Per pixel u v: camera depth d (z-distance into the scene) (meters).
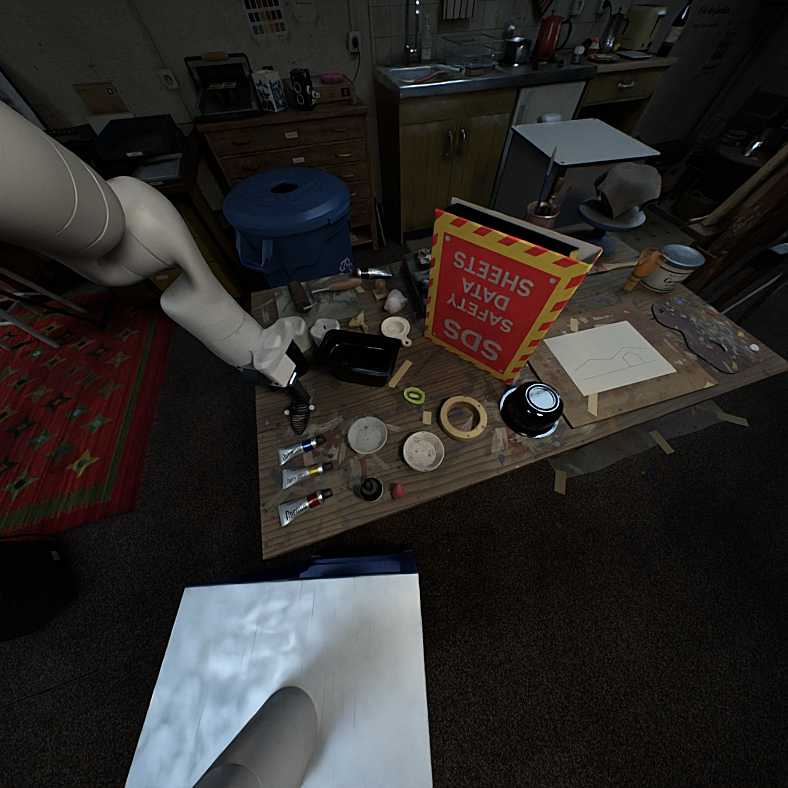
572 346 0.653
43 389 1.503
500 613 0.973
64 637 0.953
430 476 0.505
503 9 1.666
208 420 1.394
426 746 0.336
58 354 1.636
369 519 0.468
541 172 1.045
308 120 1.422
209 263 1.546
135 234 0.220
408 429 0.555
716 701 0.853
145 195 0.218
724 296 1.138
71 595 0.998
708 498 1.168
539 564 1.050
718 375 0.616
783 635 0.933
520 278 0.409
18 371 1.572
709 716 0.837
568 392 0.587
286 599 0.415
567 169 0.959
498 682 0.881
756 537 1.089
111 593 1.018
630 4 1.826
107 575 1.048
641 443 1.300
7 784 0.784
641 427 1.342
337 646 0.386
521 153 1.136
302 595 0.417
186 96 1.566
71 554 1.086
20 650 0.937
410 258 0.846
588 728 0.827
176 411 1.424
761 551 1.063
